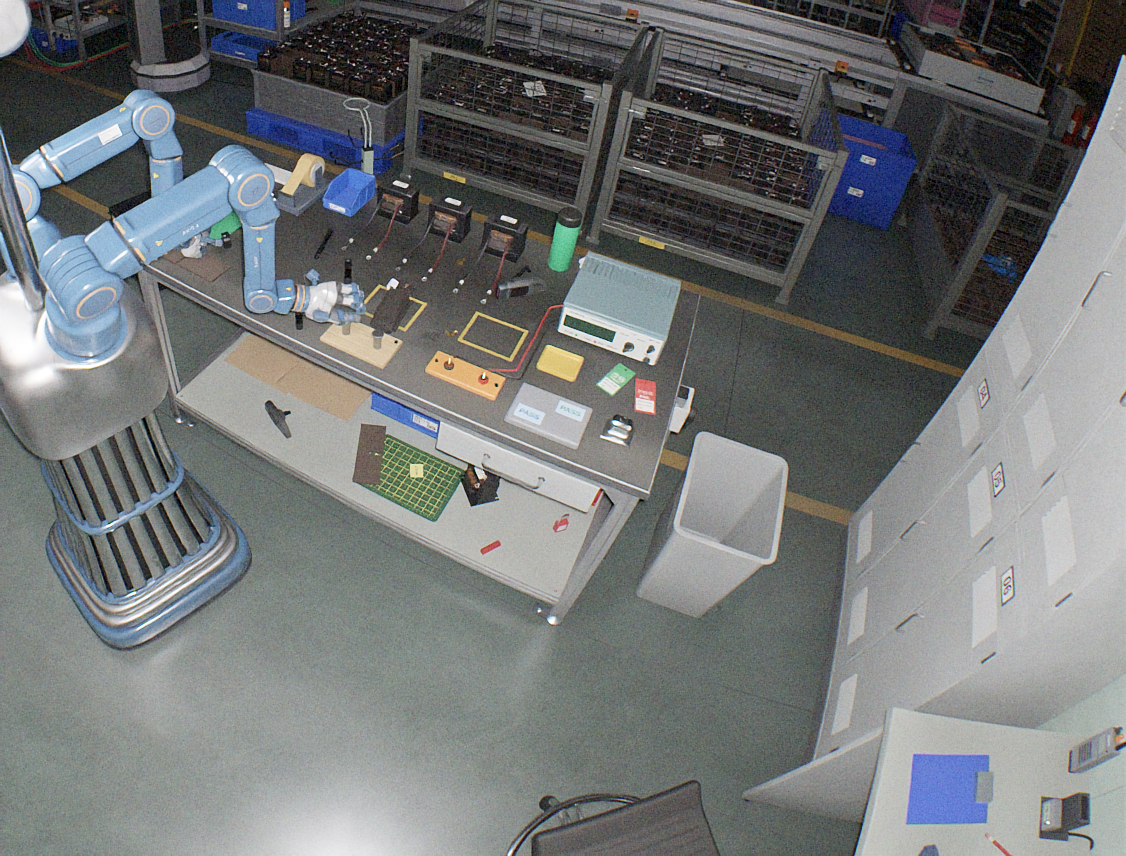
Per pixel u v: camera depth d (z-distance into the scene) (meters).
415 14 5.553
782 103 4.149
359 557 1.838
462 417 1.406
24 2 0.901
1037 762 0.440
